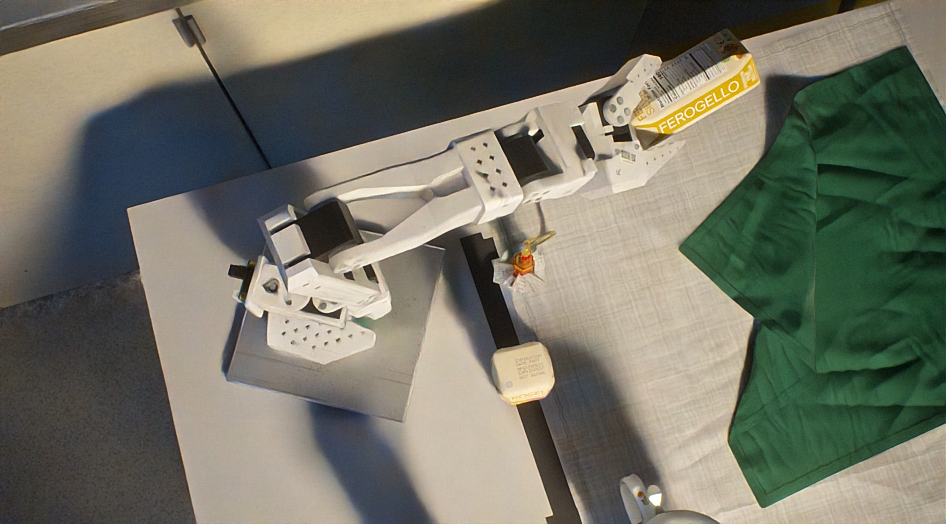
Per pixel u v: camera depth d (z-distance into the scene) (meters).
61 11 0.763
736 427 0.828
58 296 1.627
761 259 0.860
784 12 1.740
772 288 0.848
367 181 0.618
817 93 0.898
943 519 0.812
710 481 0.820
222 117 1.091
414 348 0.839
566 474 0.823
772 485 0.818
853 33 0.915
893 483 0.819
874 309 0.852
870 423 0.829
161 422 1.577
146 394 1.588
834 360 0.842
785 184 0.873
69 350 1.606
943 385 0.837
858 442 0.825
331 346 0.825
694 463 0.824
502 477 0.823
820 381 0.837
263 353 0.839
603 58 1.260
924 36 0.915
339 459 0.827
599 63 1.273
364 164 0.889
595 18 1.133
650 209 0.876
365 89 1.133
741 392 0.837
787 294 0.842
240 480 0.824
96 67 0.906
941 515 0.813
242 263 0.868
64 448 1.569
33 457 1.566
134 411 1.582
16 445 1.570
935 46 0.913
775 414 0.832
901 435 0.827
